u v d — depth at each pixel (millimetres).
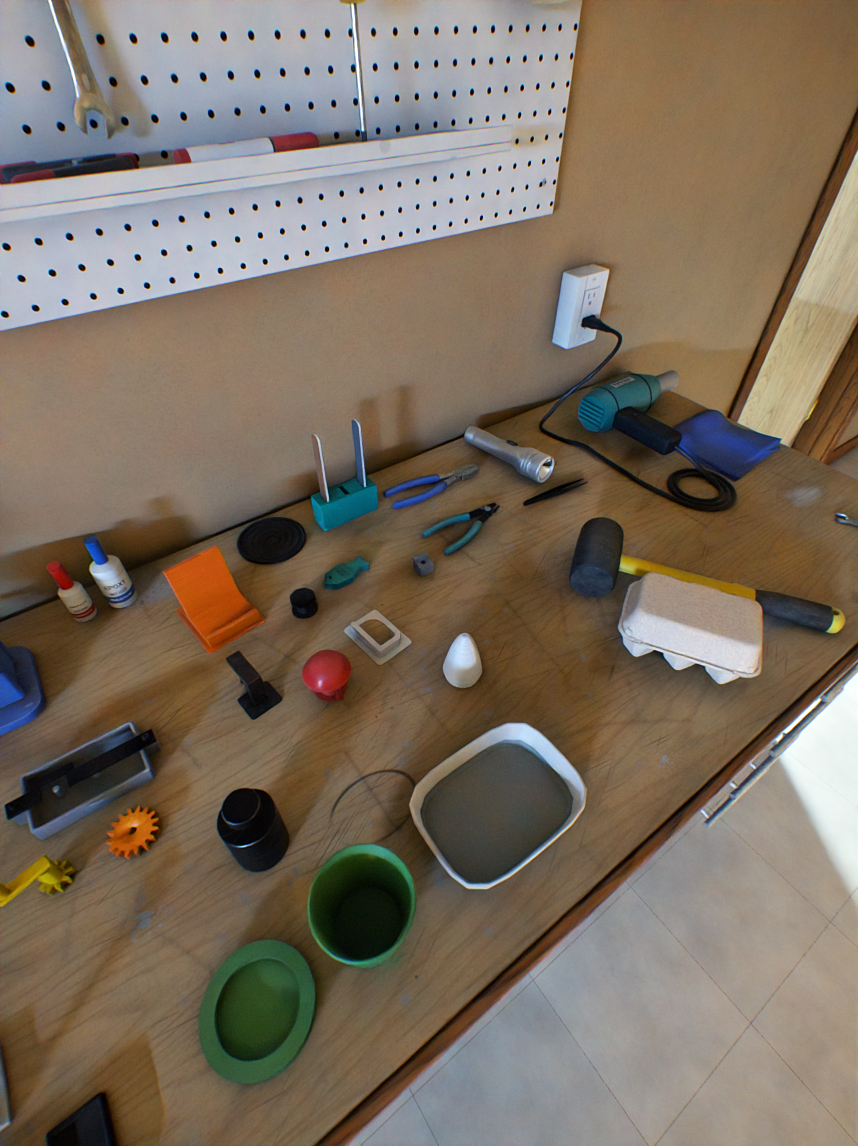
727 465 909
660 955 1205
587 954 1207
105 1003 426
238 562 761
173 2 458
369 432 870
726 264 1162
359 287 721
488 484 884
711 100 882
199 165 450
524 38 636
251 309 659
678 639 601
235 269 601
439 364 872
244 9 485
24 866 494
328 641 667
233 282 630
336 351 755
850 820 1404
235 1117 382
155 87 481
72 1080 396
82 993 430
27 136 454
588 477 897
